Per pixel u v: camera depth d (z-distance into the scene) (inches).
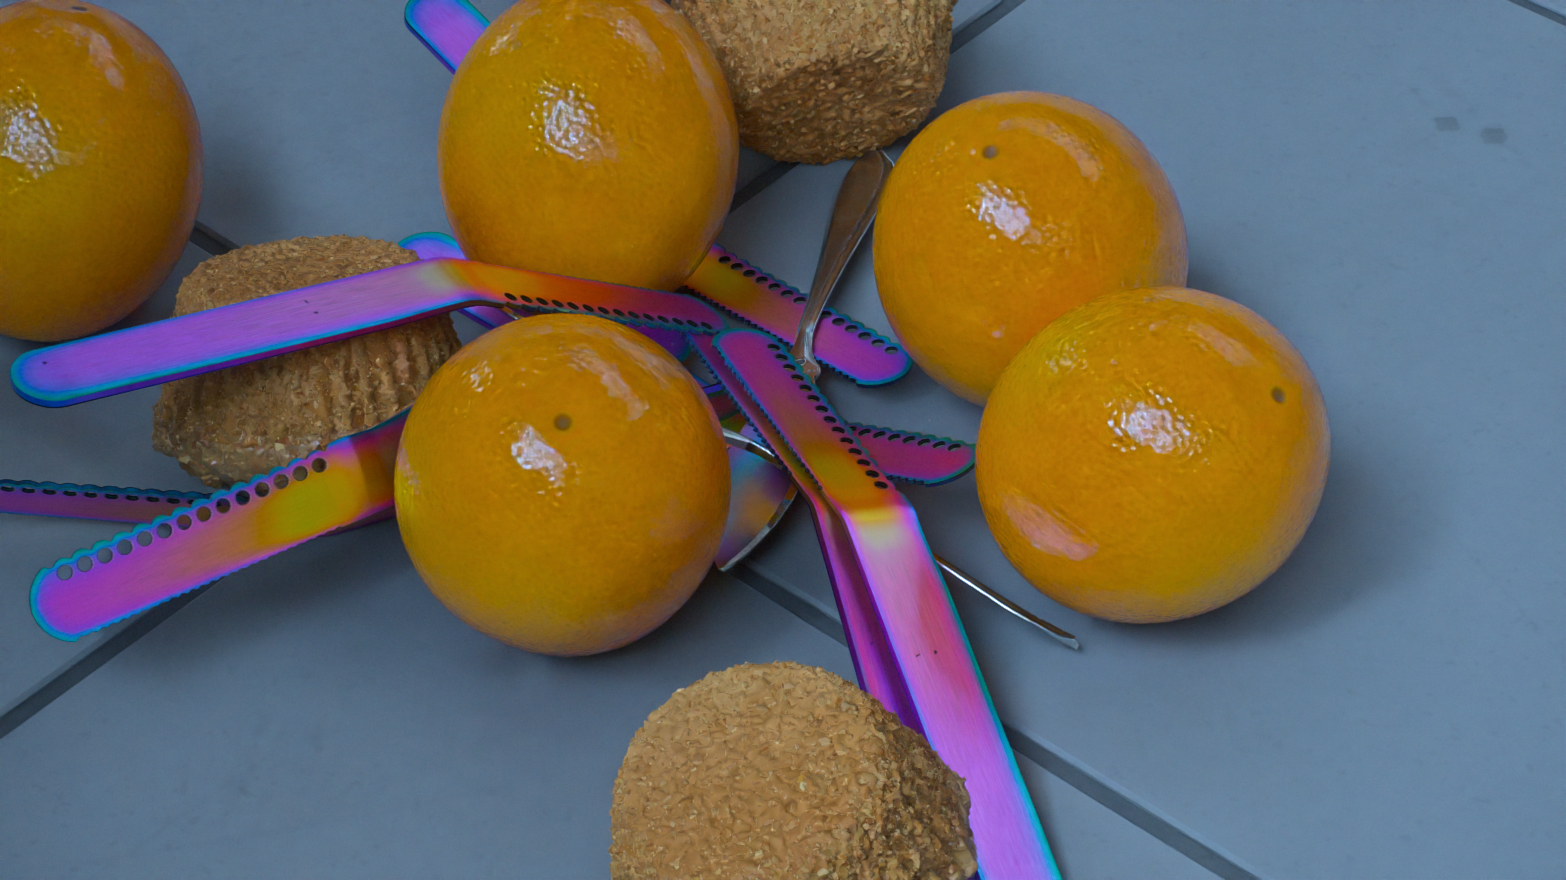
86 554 28.65
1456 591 30.55
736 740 26.53
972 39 36.61
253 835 28.52
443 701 29.61
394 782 28.94
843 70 33.54
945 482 29.86
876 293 33.54
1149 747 29.21
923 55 33.67
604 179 31.29
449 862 28.30
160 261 32.07
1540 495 31.44
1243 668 29.87
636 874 26.33
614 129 31.27
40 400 28.07
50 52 31.16
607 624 28.44
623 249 31.61
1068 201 29.99
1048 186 29.99
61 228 31.14
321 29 36.72
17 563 30.85
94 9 31.83
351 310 29.60
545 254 31.62
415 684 29.76
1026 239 29.95
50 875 28.21
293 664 29.94
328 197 34.64
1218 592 28.89
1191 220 34.35
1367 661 29.93
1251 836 28.48
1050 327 29.33
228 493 29.13
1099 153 30.29
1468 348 32.92
